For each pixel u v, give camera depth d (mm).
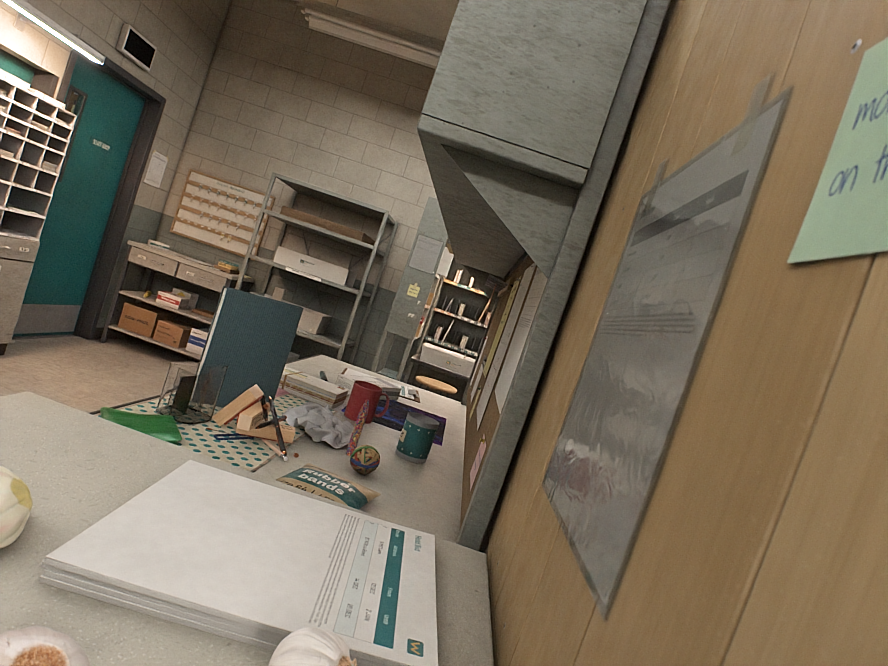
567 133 630
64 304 4078
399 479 1088
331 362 2171
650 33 638
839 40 228
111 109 3886
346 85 4631
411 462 1226
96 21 3363
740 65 343
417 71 4609
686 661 189
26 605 320
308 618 372
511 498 623
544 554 412
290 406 1338
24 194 3229
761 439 191
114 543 379
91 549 364
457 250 1777
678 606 206
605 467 341
